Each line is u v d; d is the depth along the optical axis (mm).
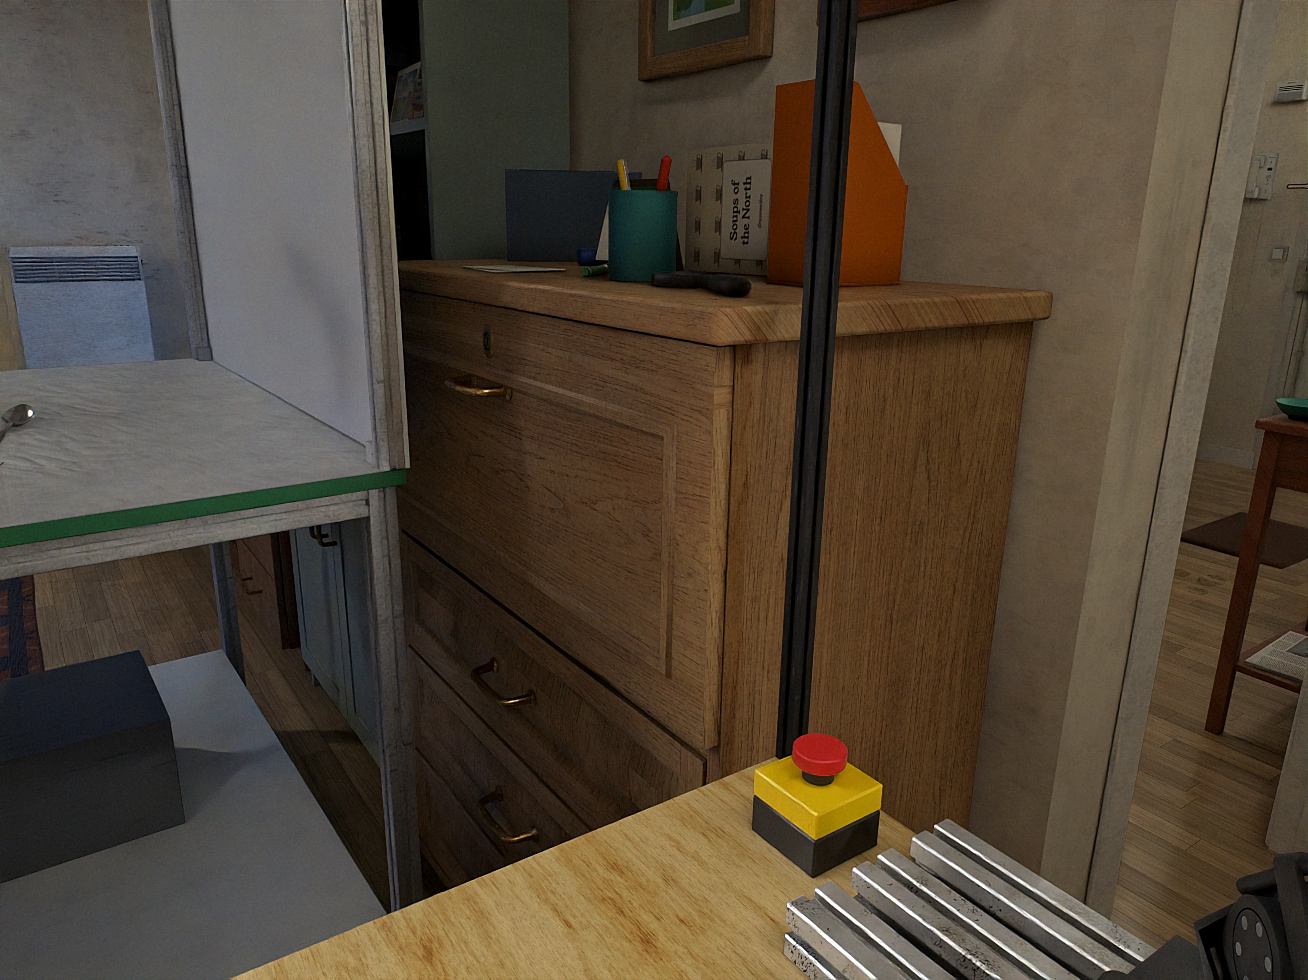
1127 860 1844
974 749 1118
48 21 3239
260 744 1790
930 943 563
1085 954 543
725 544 802
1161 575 1065
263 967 577
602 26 1574
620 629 936
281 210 1401
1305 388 4616
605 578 948
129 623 2855
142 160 3496
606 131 1611
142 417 1412
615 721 1014
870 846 691
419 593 1510
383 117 1030
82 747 1431
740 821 723
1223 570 3420
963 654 1054
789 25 1223
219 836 1523
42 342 3378
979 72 1005
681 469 808
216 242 1782
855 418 857
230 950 1287
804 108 922
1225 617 3006
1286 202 4563
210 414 1440
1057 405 988
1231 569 3431
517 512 1098
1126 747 1122
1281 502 4285
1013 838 1121
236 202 1611
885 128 958
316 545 2163
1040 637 1048
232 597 2134
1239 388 4865
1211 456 5019
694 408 779
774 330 750
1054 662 1038
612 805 1060
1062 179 946
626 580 914
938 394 917
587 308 873
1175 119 878
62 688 1587
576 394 938
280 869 1448
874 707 982
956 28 1020
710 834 708
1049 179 958
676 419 803
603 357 887
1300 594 3204
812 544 748
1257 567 2185
